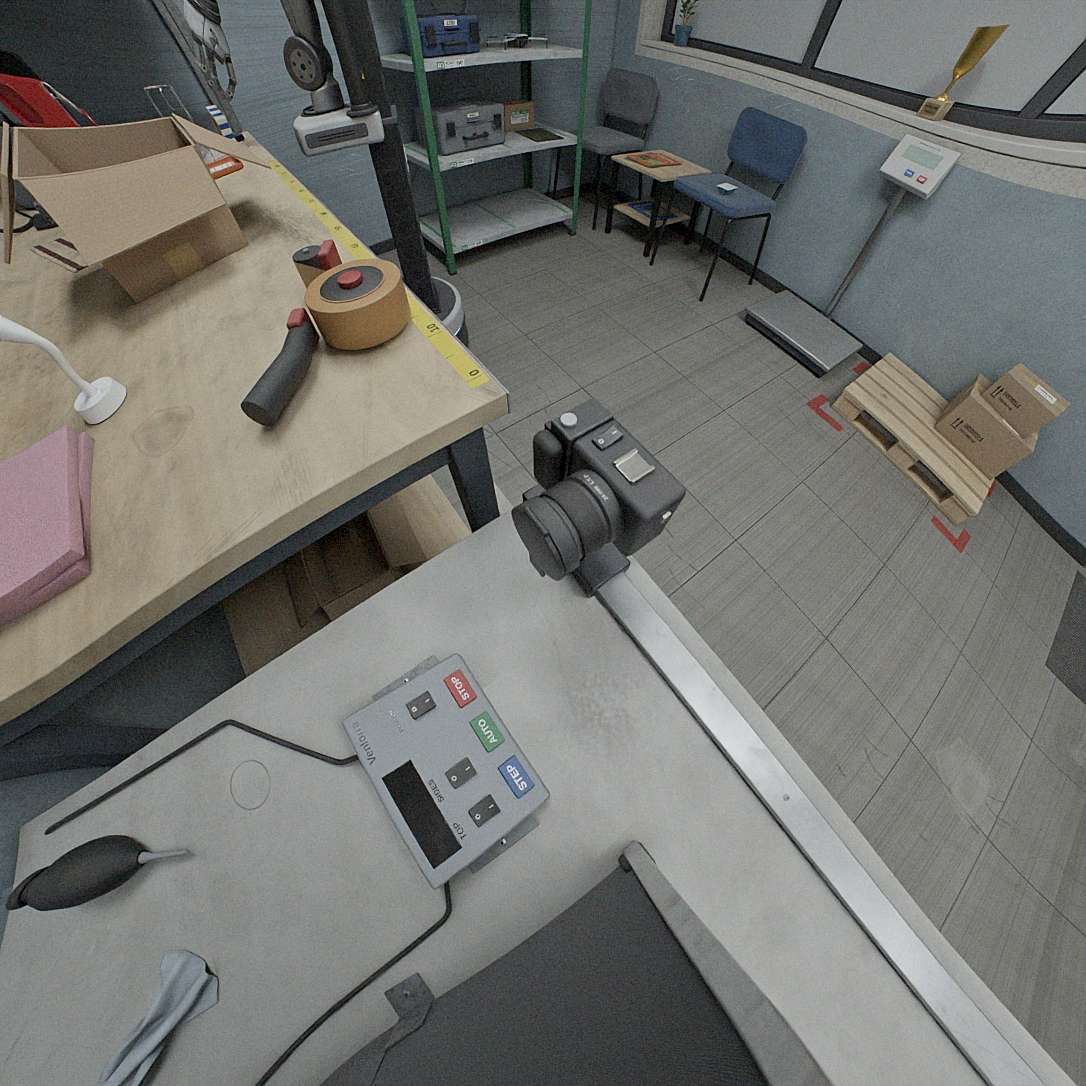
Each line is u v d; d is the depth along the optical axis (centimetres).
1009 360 123.0
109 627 26.2
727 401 159.6
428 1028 22.2
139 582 28.1
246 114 120.6
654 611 41.7
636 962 18.5
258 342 41.6
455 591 43.3
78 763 34.9
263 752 35.0
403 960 27.6
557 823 33.6
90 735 36.6
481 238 190.8
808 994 26.1
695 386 162.8
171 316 45.3
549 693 38.9
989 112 102.1
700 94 160.8
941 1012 24.6
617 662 40.4
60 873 24.3
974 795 91.9
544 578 44.3
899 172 114.9
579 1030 15.5
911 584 124.4
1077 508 123.6
